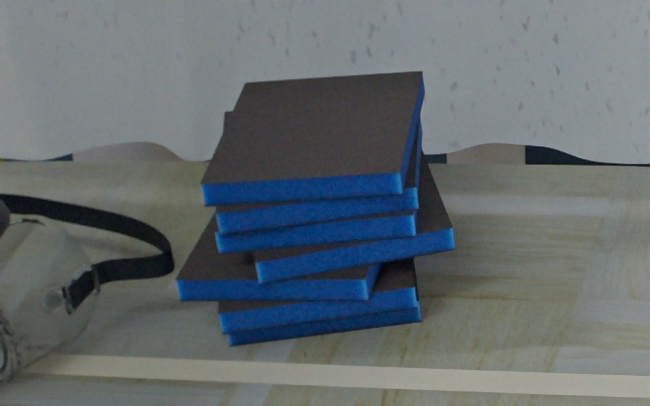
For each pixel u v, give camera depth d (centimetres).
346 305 85.0
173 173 103.2
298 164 83.4
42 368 85.0
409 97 89.3
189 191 101.0
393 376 82.9
